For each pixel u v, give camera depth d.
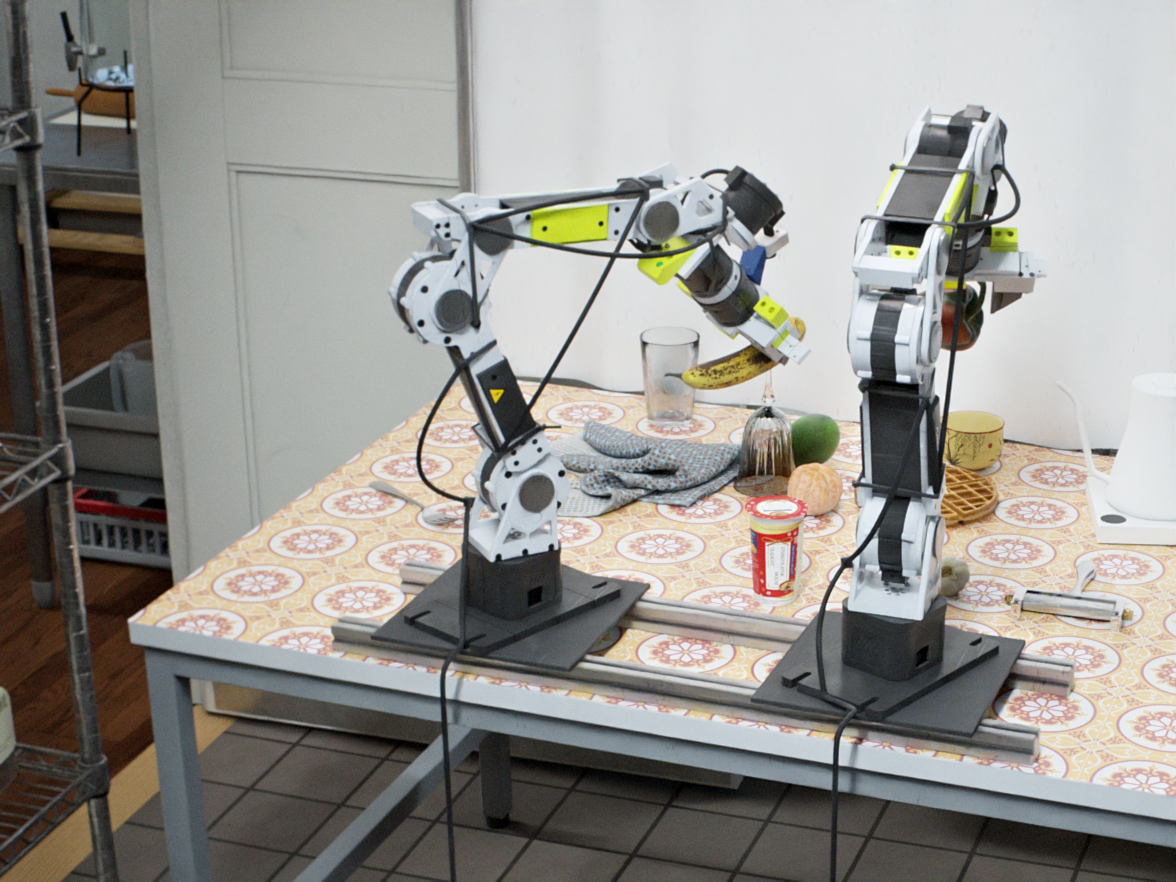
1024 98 3.014
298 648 2.556
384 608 2.657
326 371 3.626
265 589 2.693
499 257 2.373
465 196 2.398
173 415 3.756
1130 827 2.360
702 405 3.291
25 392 4.115
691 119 3.151
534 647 2.494
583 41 3.158
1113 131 3.008
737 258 3.216
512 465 2.471
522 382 3.358
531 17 3.169
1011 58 3.004
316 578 2.725
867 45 3.041
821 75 3.075
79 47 3.896
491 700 2.504
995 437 3.067
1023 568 2.814
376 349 3.591
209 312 3.618
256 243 3.565
